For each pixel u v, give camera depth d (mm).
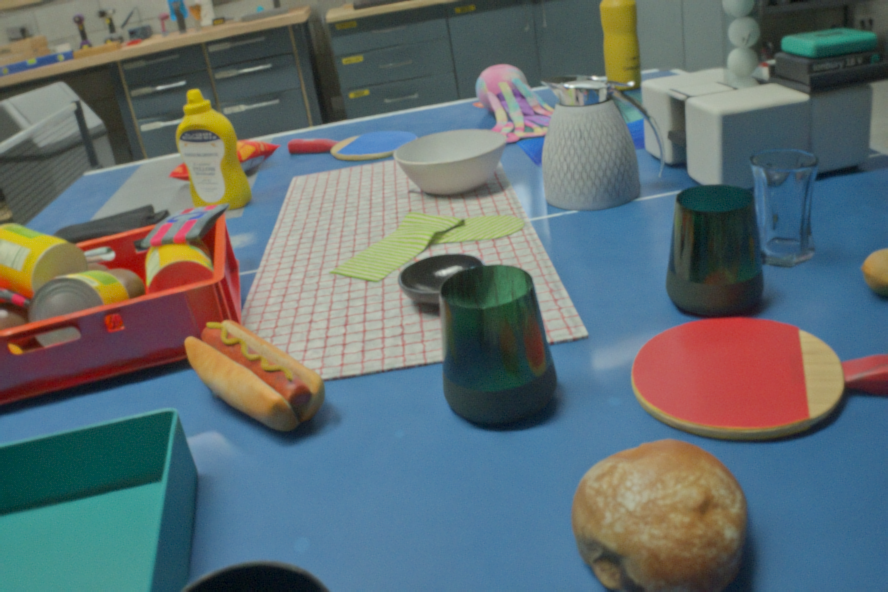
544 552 408
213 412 600
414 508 461
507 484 468
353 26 3570
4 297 725
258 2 4007
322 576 416
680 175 953
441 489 474
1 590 426
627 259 747
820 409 460
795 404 468
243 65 3511
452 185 976
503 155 1159
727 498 363
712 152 838
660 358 555
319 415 575
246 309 769
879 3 4405
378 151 1258
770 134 829
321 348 667
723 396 494
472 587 393
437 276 745
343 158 1271
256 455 537
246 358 581
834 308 593
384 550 429
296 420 548
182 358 685
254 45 3480
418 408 564
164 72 3475
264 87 3564
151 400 631
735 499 366
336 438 543
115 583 423
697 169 888
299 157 1353
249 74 3531
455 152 1088
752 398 485
